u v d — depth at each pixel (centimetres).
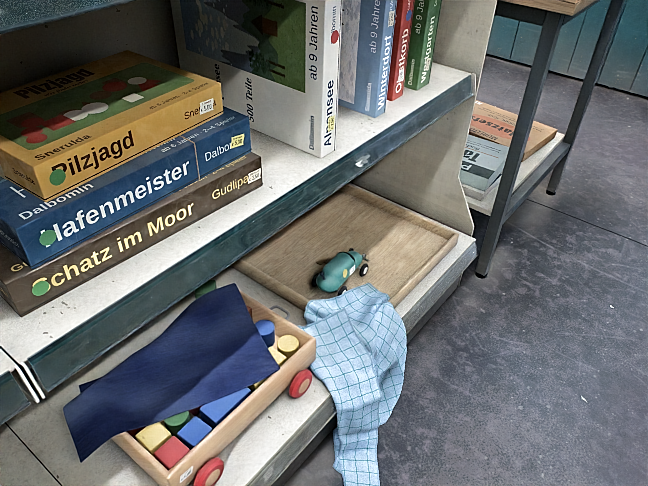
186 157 68.2
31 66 79.0
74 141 58.8
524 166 159.2
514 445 113.3
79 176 59.6
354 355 105.7
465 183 145.8
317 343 106.7
